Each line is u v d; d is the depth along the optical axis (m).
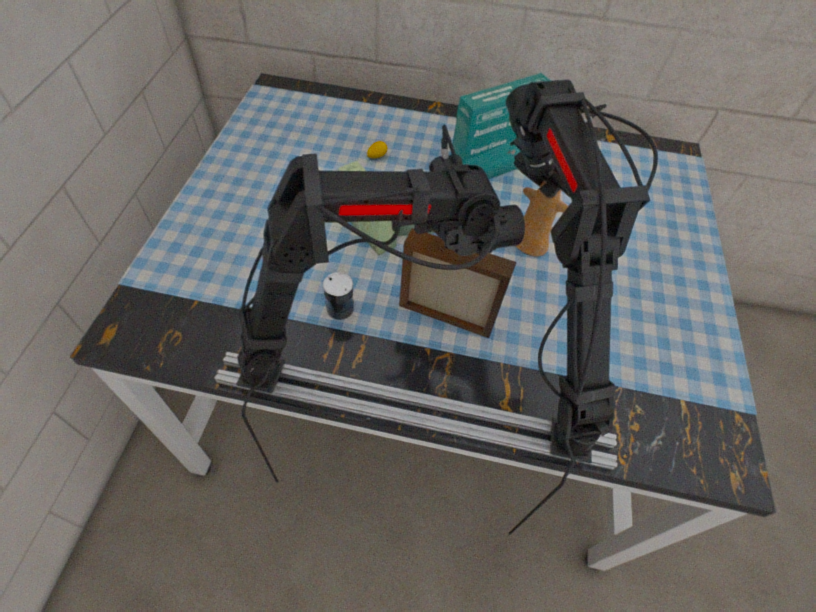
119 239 1.442
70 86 1.172
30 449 1.244
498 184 1.312
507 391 0.976
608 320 0.766
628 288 1.132
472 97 1.131
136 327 1.025
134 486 1.588
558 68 1.465
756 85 1.406
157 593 1.426
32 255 1.147
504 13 1.374
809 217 1.714
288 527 1.537
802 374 1.917
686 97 1.466
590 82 1.481
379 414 0.918
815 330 2.036
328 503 1.581
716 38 1.330
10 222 1.075
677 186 1.335
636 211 0.699
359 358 1.005
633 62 1.415
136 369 0.972
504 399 0.966
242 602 1.421
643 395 0.983
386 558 1.499
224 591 1.435
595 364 0.781
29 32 1.042
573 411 0.808
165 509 1.553
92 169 1.288
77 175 1.241
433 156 1.366
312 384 0.968
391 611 1.423
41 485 1.303
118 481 1.594
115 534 1.508
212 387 0.957
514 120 0.891
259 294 0.758
